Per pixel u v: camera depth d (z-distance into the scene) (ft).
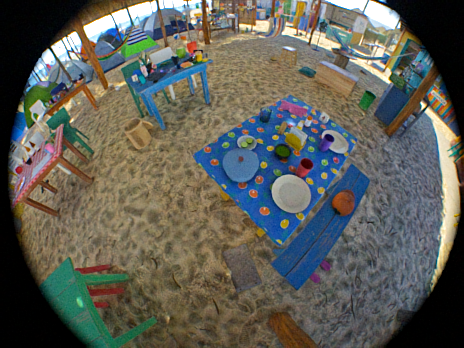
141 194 5.388
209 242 4.599
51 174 5.897
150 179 5.711
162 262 4.224
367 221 4.711
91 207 5.033
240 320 3.384
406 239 4.114
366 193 5.277
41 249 3.725
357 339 2.583
